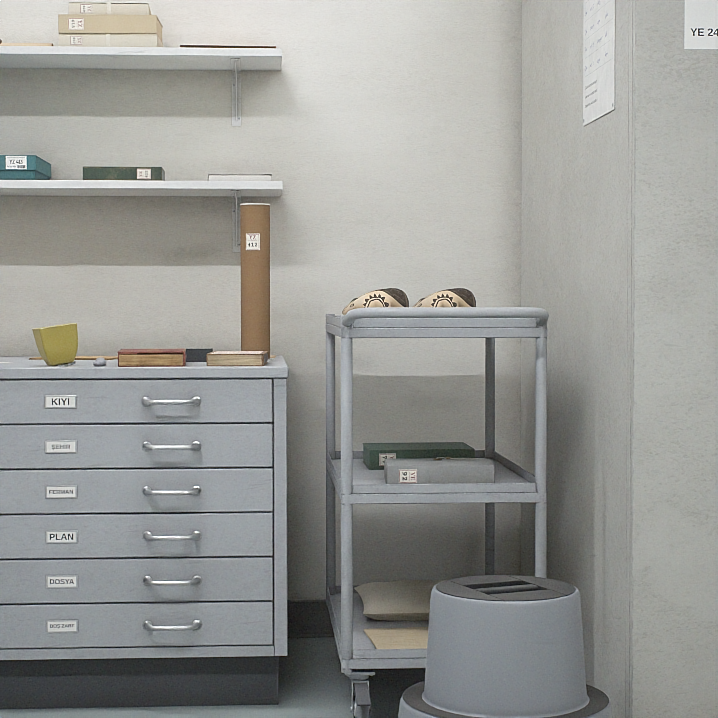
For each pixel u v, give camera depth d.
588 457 3.408
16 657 3.484
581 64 3.469
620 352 3.105
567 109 3.627
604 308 3.246
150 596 3.496
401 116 4.267
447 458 3.588
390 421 4.294
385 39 4.258
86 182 3.934
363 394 4.287
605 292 3.237
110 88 4.216
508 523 4.324
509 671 2.692
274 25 4.238
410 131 4.270
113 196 4.226
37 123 4.207
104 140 4.220
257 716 3.462
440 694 2.756
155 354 3.513
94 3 4.020
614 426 3.159
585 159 3.430
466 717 2.695
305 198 4.259
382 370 4.288
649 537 3.012
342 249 4.270
